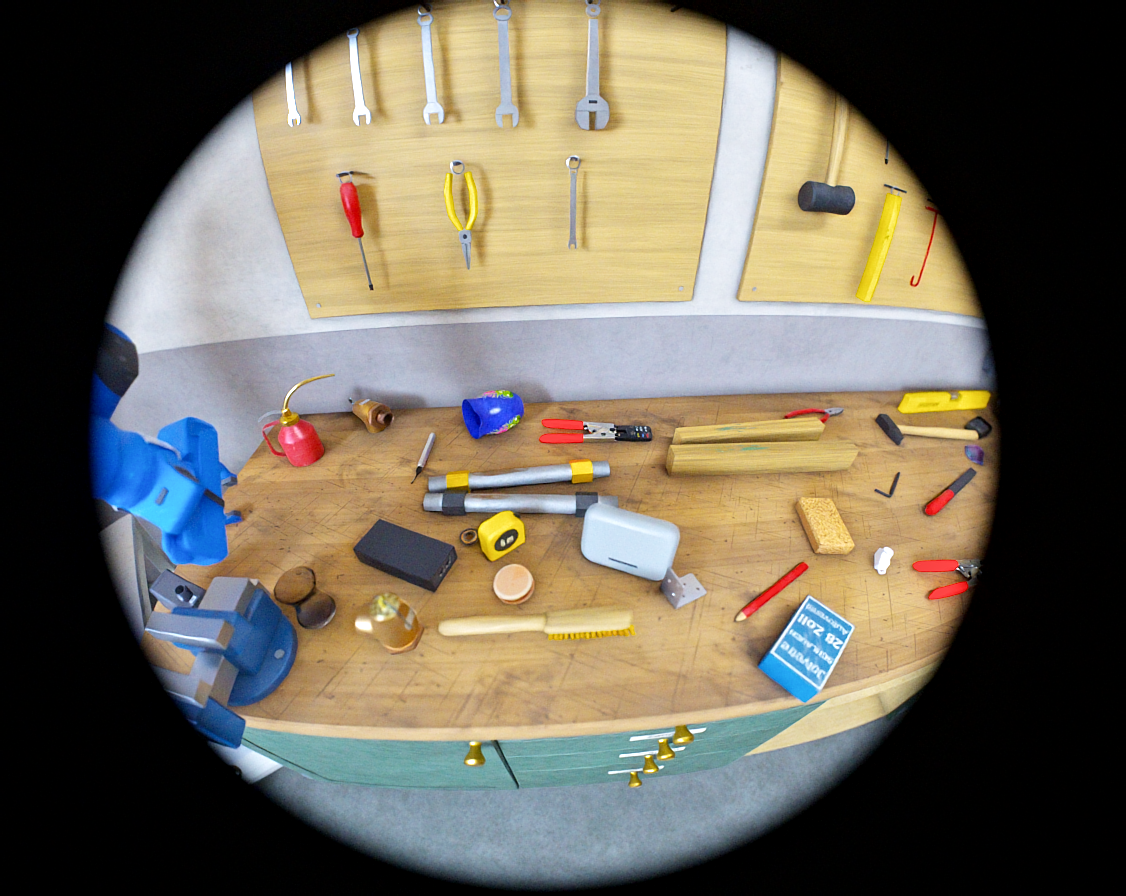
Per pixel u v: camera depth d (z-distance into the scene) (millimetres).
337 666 511
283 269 775
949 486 738
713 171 703
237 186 662
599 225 745
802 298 850
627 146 659
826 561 623
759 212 735
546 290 821
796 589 587
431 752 631
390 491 777
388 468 830
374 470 826
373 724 455
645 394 1020
